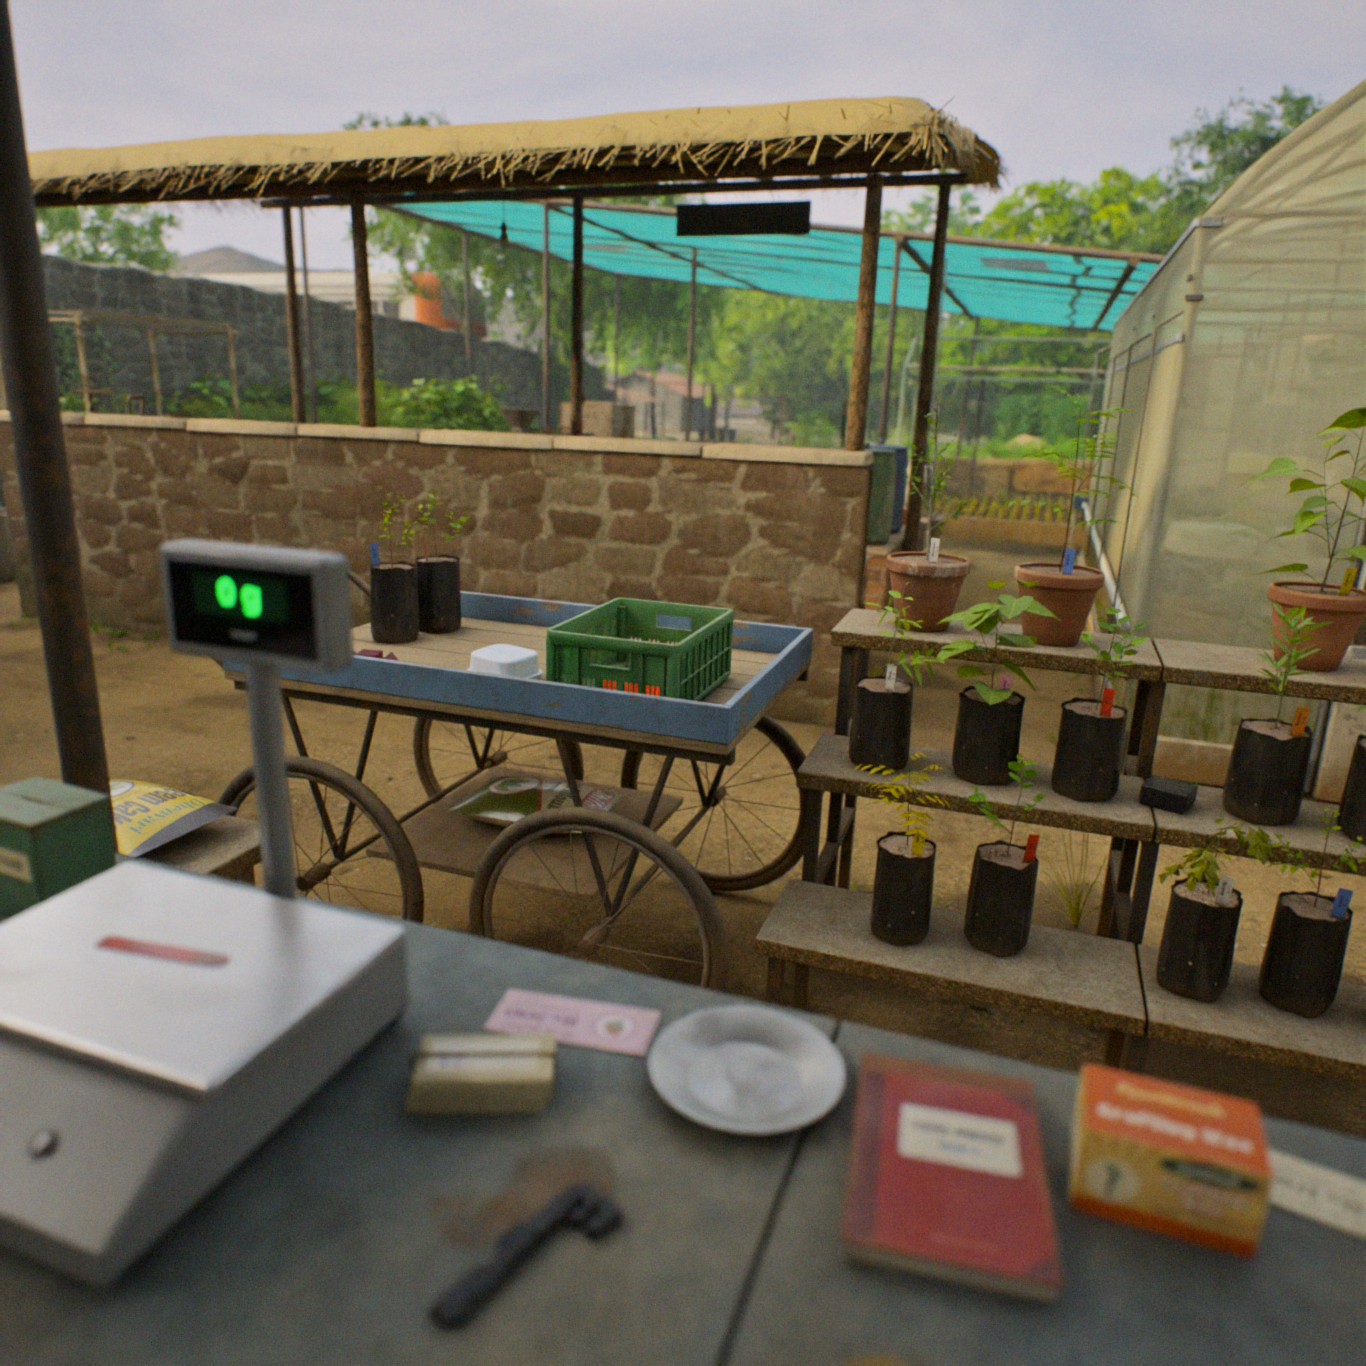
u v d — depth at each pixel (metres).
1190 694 3.910
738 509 4.376
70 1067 0.716
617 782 3.808
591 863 2.195
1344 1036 1.778
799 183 6.269
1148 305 5.134
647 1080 0.852
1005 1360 0.611
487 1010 0.941
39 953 0.819
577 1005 0.949
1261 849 1.797
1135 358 5.416
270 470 5.153
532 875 2.341
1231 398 3.619
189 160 4.524
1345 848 1.787
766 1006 0.961
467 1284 0.642
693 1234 0.697
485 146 3.980
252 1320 0.622
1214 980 1.850
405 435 4.816
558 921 2.797
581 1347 0.612
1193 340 3.610
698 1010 0.951
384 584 2.599
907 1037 0.920
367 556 5.082
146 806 2.062
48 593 1.222
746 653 2.665
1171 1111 0.729
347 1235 0.687
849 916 2.141
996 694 2.114
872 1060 0.864
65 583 1.227
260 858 2.127
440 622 2.754
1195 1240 0.700
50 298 11.029
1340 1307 0.654
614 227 10.884
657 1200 0.726
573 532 4.664
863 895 2.233
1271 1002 1.866
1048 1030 2.380
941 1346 0.619
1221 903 1.824
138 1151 0.660
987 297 13.039
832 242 9.845
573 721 2.081
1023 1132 0.781
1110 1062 2.181
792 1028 0.904
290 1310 0.629
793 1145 0.785
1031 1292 0.654
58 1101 0.694
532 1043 0.847
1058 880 2.905
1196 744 3.919
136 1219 0.639
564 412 8.106
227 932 0.860
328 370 15.433
